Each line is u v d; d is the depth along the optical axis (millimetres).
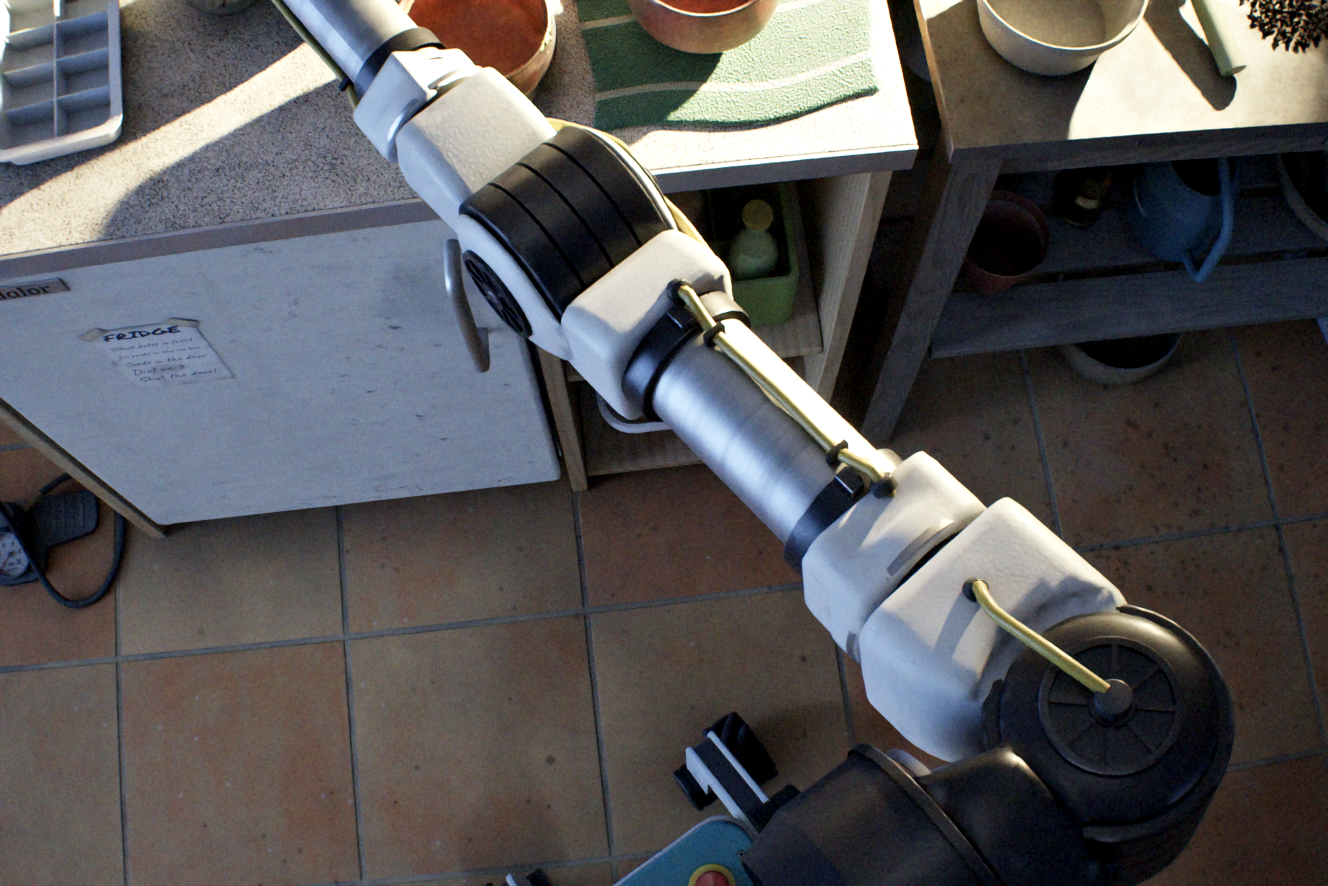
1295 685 1864
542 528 1935
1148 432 1978
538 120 791
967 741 639
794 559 681
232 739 1842
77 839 1796
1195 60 1175
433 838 1804
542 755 1839
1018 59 1151
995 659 607
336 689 1864
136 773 1826
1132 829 557
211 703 1857
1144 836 556
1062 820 554
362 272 1238
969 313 1702
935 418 1984
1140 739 561
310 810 1814
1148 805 554
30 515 1920
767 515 693
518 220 732
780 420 687
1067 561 618
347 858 1795
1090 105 1159
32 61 1126
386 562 1919
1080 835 554
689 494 1949
